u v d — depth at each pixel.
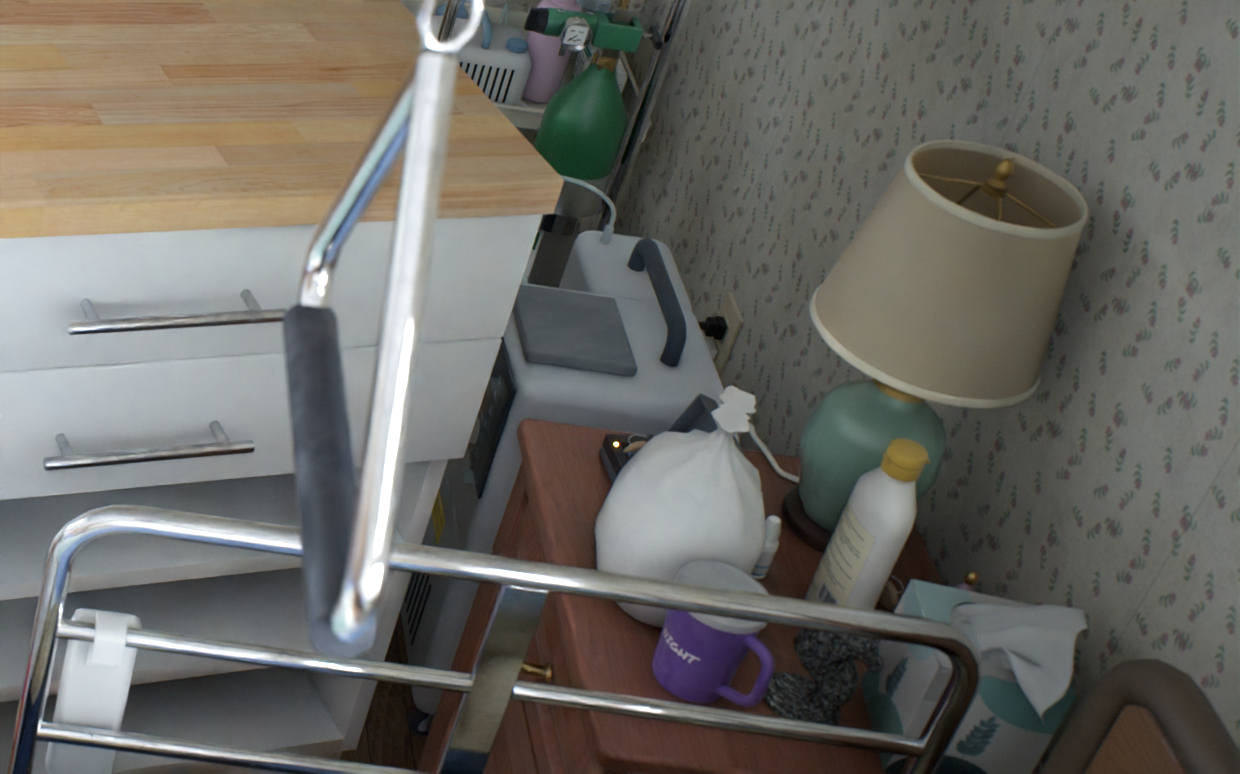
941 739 1.674
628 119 3.140
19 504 2.202
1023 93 2.100
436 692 2.566
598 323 2.406
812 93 2.621
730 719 1.675
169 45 2.067
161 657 2.262
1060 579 1.906
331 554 0.842
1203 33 1.815
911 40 2.367
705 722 1.673
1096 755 1.598
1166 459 1.775
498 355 2.412
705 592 1.602
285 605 2.366
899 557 2.085
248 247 1.905
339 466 0.891
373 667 1.652
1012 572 1.988
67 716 1.707
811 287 2.536
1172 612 1.738
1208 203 1.770
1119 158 1.912
